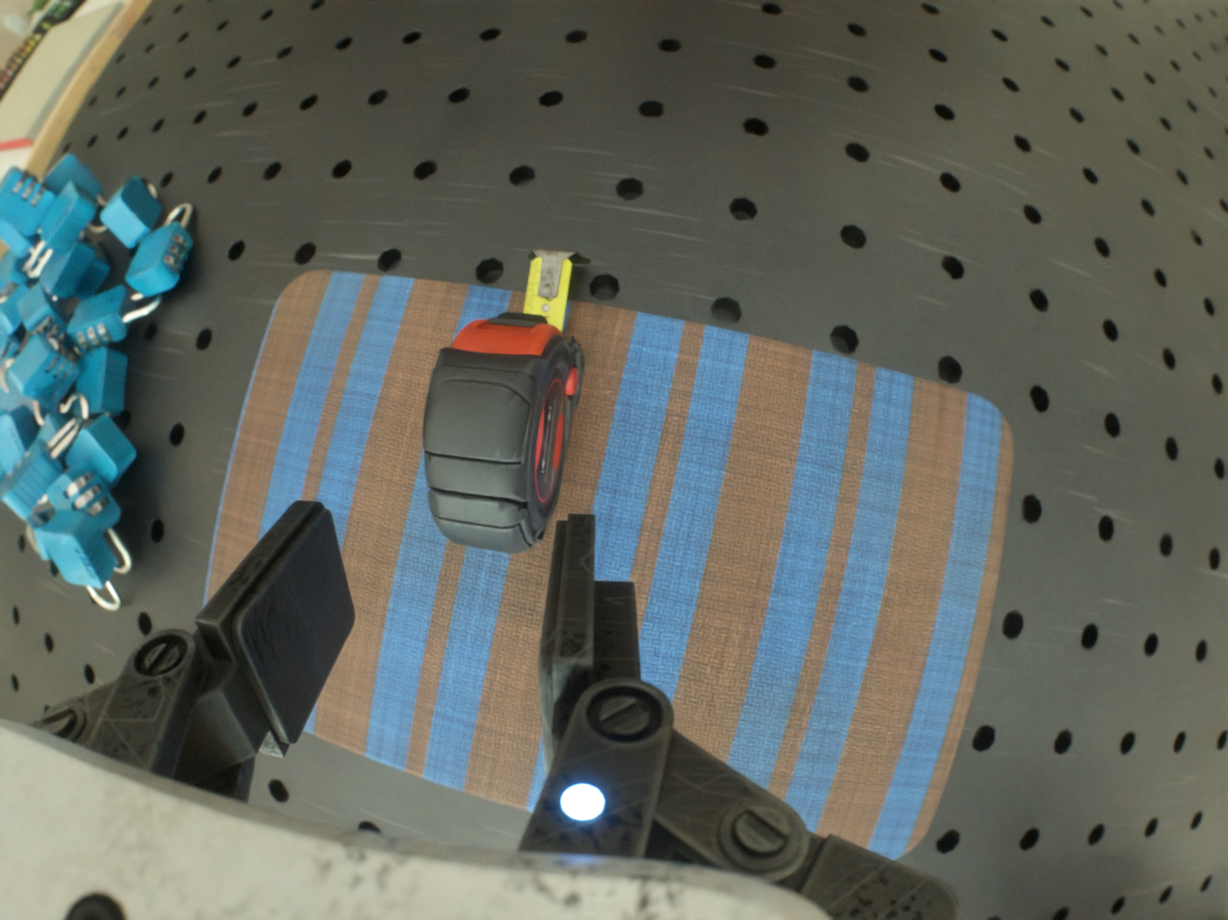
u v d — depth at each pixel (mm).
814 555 203
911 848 183
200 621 67
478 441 144
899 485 204
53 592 227
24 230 191
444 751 202
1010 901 175
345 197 239
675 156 229
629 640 84
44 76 351
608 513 210
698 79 235
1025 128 222
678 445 211
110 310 218
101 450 203
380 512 216
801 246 220
